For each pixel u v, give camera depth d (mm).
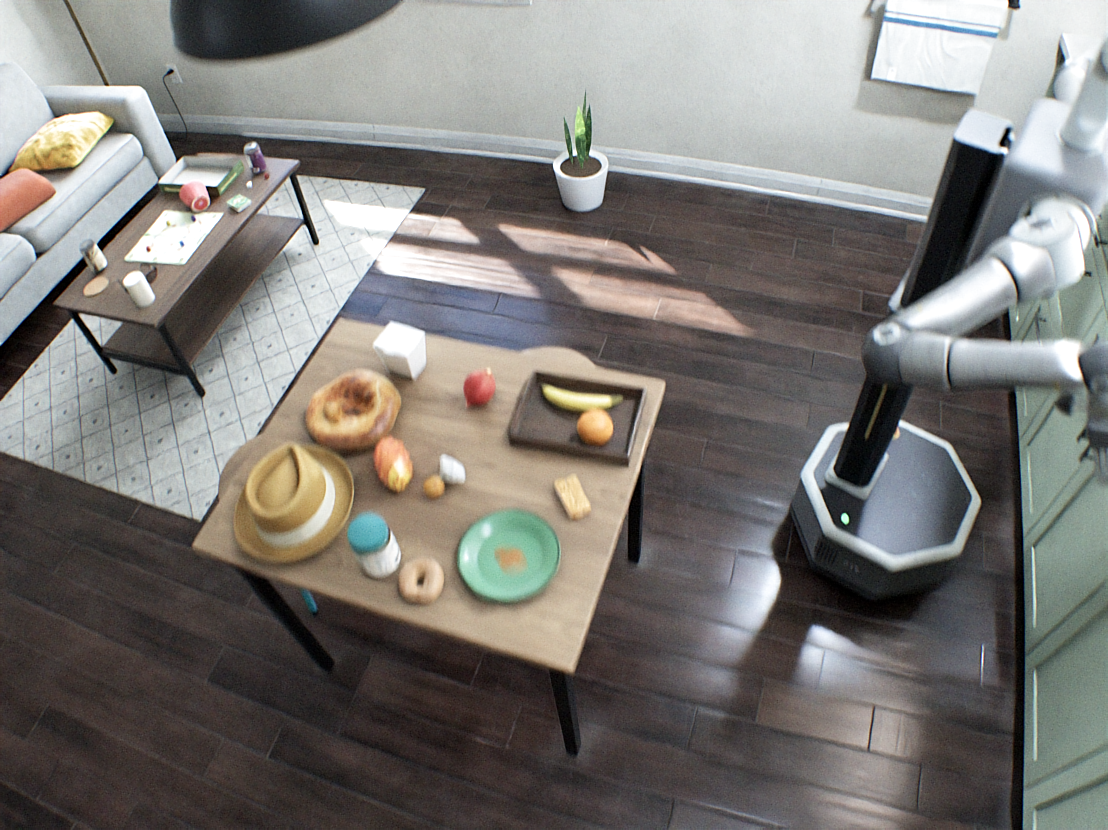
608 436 1603
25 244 2996
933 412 2548
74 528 2549
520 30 3155
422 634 2219
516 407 1726
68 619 2326
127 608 2338
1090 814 1389
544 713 2046
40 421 2883
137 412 2860
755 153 3255
